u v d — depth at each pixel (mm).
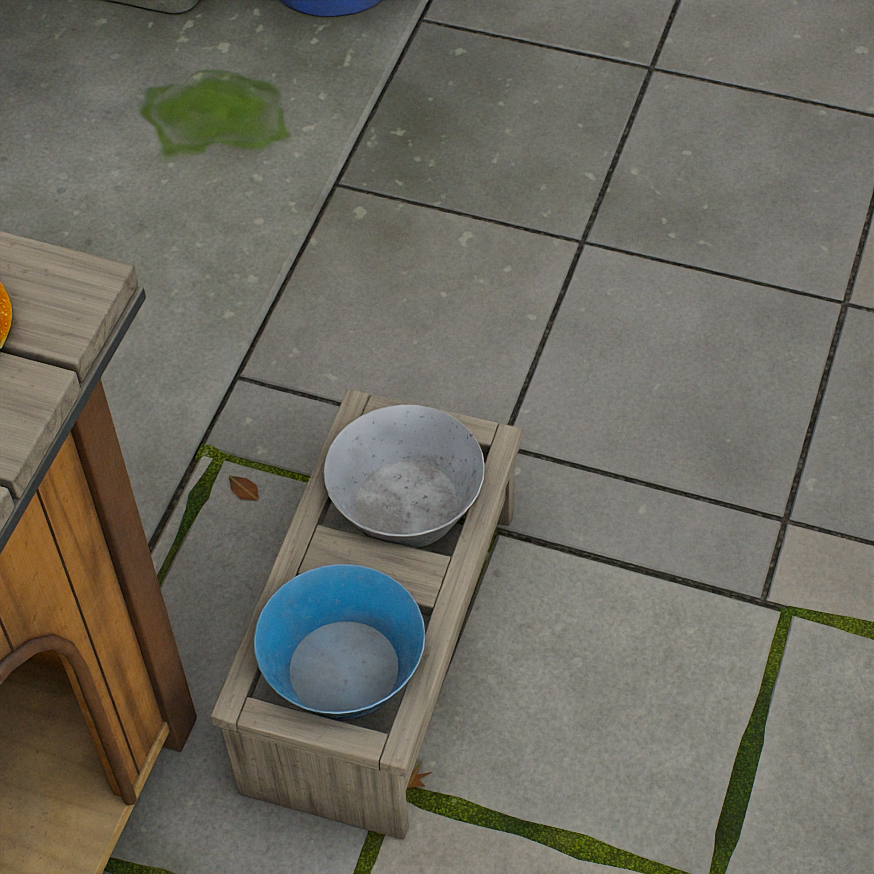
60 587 1353
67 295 1207
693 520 1844
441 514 1715
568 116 2193
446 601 1622
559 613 1784
